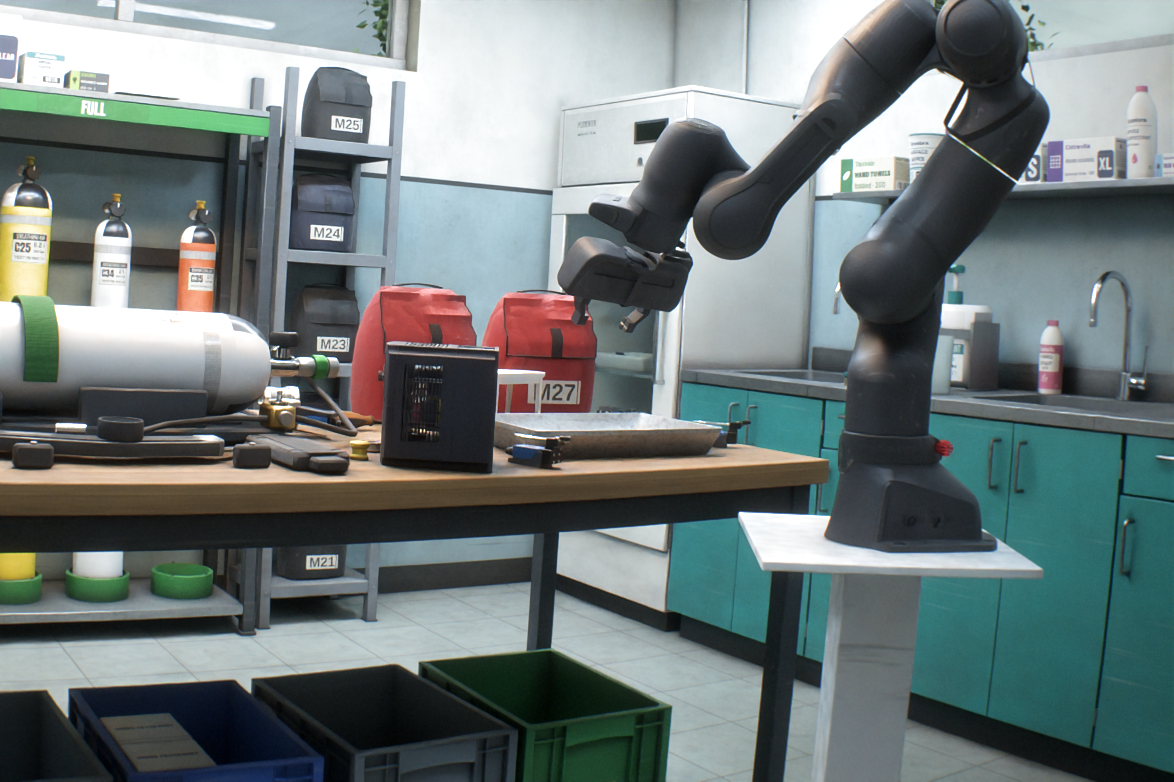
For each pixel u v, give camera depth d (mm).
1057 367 3445
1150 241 3295
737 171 1679
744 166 1686
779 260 4402
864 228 4279
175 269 4229
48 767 1933
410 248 4655
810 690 3513
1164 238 3255
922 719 3191
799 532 1610
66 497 1460
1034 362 3613
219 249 4290
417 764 1893
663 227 1701
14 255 3707
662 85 5241
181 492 1528
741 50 4908
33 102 3622
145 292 4177
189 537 1555
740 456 2067
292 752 1886
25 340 1731
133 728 1889
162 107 3810
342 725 2254
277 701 2089
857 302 1500
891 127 4204
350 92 4233
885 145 4223
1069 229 3543
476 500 1726
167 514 1519
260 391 1929
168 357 1837
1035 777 2750
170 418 1811
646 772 2116
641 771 2111
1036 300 3628
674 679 3622
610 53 5118
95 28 4211
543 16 4967
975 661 2992
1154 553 2591
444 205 4728
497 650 3882
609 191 4564
